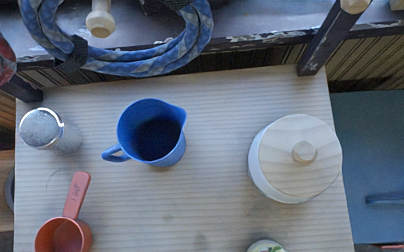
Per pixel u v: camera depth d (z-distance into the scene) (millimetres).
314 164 508
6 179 1211
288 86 701
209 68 905
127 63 380
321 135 518
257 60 881
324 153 512
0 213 1190
